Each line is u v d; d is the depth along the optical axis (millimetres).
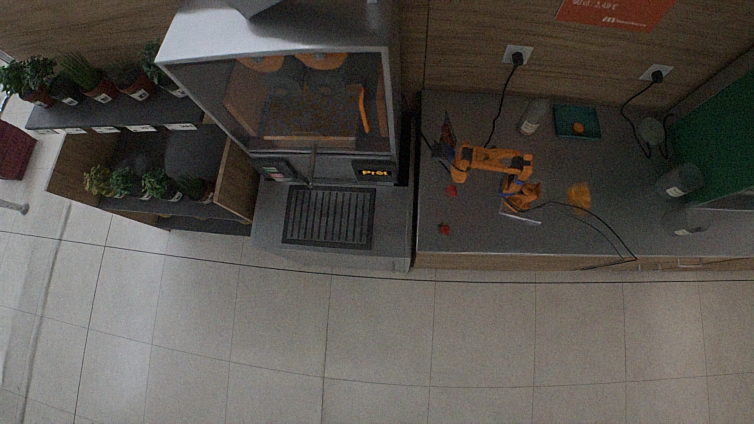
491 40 886
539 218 983
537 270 1651
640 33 762
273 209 1222
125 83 907
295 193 1219
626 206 995
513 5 752
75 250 1966
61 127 992
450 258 1253
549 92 1090
